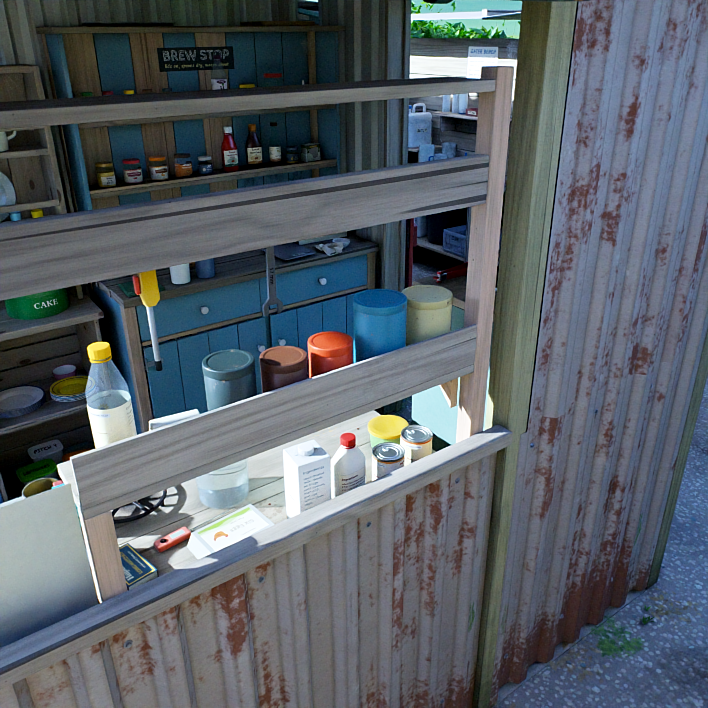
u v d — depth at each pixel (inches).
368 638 60.21
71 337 116.00
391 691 63.74
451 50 205.57
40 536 39.23
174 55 109.57
